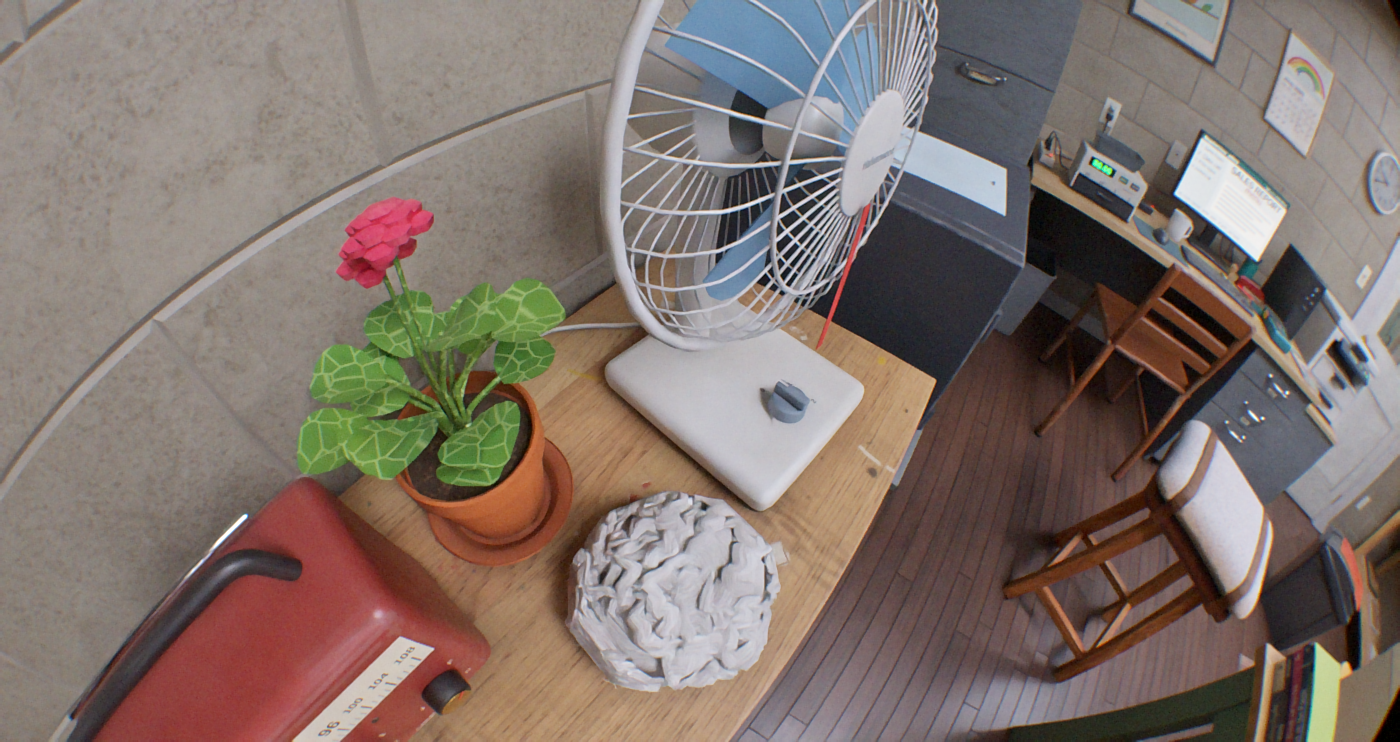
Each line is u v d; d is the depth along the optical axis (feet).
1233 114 2.341
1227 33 1.808
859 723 2.587
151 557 0.654
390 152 0.904
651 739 0.805
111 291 0.459
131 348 0.535
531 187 1.318
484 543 1.090
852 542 1.137
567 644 0.948
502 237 1.329
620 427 1.377
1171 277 2.505
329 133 0.754
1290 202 2.065
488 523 0.964
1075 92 4.025
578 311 1.717
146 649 0.275
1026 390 4.805
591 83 1.270
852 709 2.669
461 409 0.877
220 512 0.848
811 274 1.195
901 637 3.028
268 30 0.519
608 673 0.829
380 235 0.520
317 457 0.637
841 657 2.959
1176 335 4.175
